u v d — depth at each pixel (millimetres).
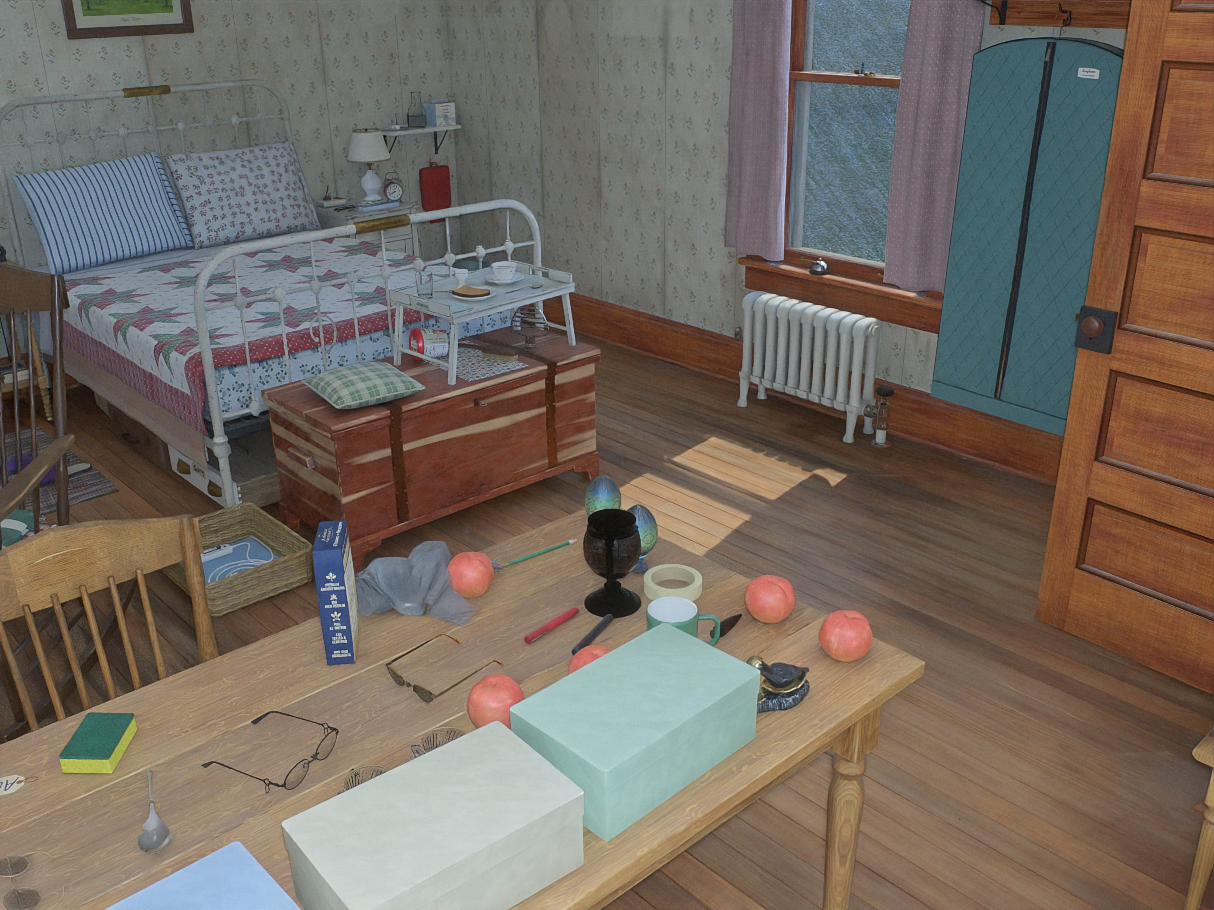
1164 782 2618
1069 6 3625
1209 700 2910
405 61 6034
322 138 5839
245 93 5494
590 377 4080
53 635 3286
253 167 5376
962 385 4194
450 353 3688
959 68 3949
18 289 2950
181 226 5183
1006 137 3805
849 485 4174
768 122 4629
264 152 5444
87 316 4375
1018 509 3967
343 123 5895
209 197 5228
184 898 1188
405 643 1854
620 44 5207
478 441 3807
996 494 4084
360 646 1847
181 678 1767
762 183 4722
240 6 5353
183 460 4153
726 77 4795
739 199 4778
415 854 1245
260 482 3930
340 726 1649
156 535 1821
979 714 2876
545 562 2104
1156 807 2540
